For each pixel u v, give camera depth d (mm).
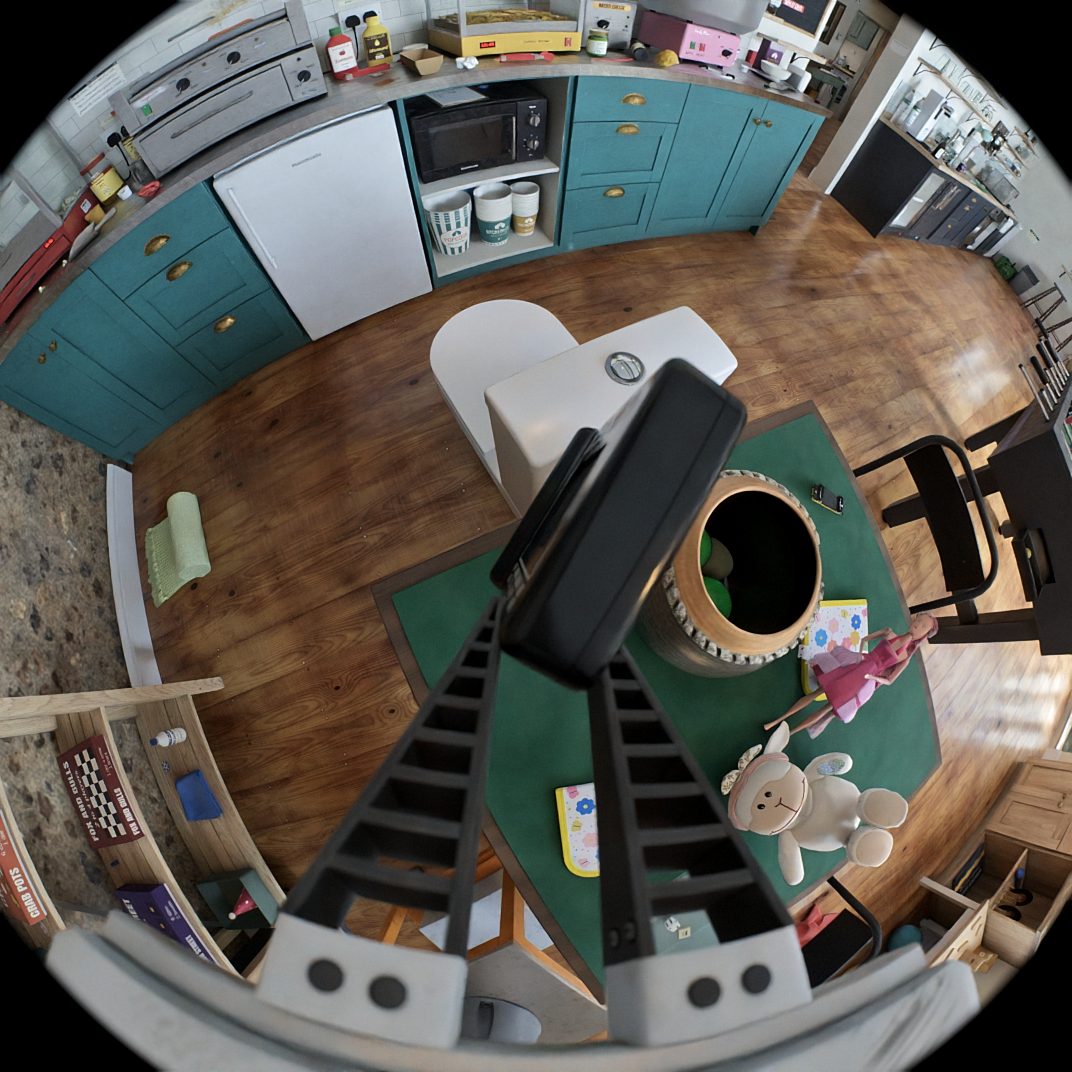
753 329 1495
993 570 500
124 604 1046
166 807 846
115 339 756
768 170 1167
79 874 371
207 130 453
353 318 1354
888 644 393
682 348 498
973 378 1620
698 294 1520
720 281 1551
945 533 634
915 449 639
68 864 357
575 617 73
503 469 694
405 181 891
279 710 1119
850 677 401
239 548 1223
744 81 706
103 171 389
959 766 1103
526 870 421
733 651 323
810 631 489
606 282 1505
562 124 863
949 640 1080
